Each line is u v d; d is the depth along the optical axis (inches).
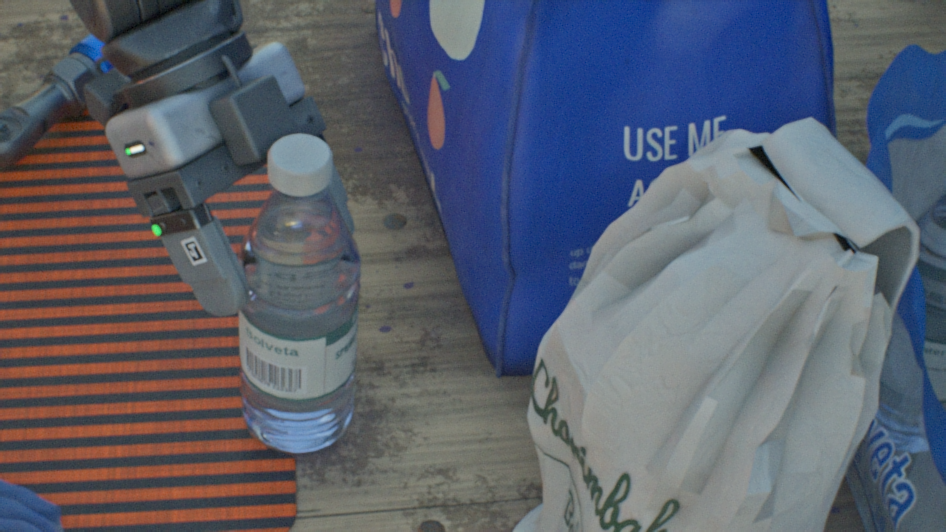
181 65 32.66
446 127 38.16
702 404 26.70
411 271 41.63
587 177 36.19
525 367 39.02
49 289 40.89
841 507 36.75
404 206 43.26
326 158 32.40
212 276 33.60
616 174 36.52
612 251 29.51
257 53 34.07
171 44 32.86
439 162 38.76
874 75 47.45
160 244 42.05
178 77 32.70
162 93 32.84
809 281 25.99
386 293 41.09
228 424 38.04
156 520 36.12
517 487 37.02
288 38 48.10
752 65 36.00
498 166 35.53
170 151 32.50
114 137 33.46
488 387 39.04
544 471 32.65
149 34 32.87
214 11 33.27
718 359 27.00
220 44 33.14
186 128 32.69
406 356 39.66
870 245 27.61
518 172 35.41
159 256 41.75
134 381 38.88
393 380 39.14
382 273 41.56
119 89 36.36
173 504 36.43
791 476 27.28
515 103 34.52
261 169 44.06
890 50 48.29
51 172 43.87
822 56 36.08
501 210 35.86
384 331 40.21
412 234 42.54
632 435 28.18
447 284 41.34
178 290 40.95
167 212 33.71
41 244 41.98
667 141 36.25
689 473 27.52
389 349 39.81
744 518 27.29
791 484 27.32
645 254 28.11
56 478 36.85
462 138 37.34
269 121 32.98
